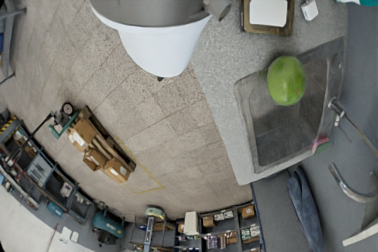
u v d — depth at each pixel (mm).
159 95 1401
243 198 2749
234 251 2521
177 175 2234
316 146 466
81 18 884
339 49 245
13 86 1183
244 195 2660
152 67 84
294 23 247
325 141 447
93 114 1553
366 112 214
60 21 844
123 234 3863
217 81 363
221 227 3100
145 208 3332
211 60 331
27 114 1604
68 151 2145
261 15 235
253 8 229
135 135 1746
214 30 288
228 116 428
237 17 265
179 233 3482
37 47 932
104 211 3604
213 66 340
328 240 481
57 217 2311
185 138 1736
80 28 940
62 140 1957
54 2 705
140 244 2980
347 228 313
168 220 3817
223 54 320
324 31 234
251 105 591
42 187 1907
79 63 1154
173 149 1864
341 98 340
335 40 234
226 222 3130
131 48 74
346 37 217
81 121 1364
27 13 634
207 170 2119
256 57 316
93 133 1503
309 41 263
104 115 1571
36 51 958
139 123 1625
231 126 450
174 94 1391
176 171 2166
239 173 608
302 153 523
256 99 572
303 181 797
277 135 631
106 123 1648
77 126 1292
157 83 1324
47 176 2129
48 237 1802
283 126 639
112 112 1541
